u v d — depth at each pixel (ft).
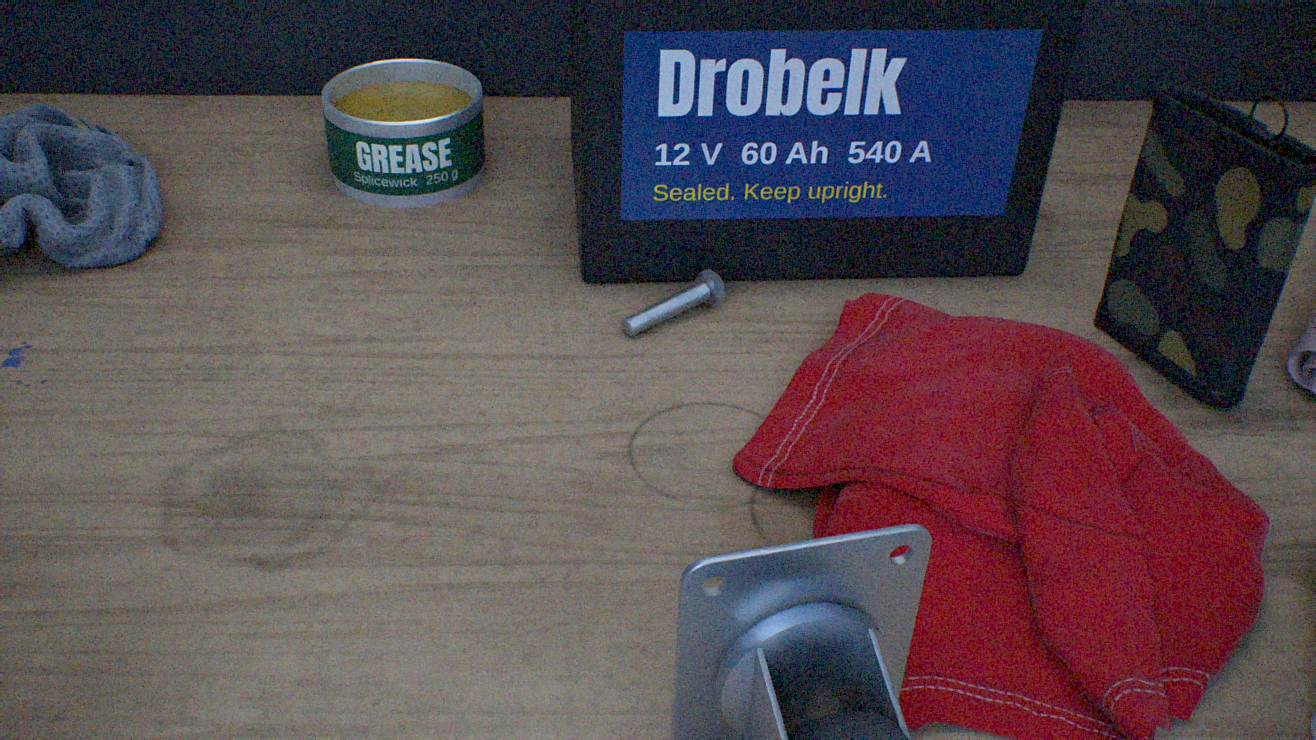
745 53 2.057
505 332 2.169
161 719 1.515
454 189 2.525
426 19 2.806
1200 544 1.687
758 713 1.323
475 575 1.714
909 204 2.235
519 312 2.219
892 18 2.042
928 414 1.867
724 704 1.350
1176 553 1.691
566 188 2.579
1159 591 1.664
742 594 1.306
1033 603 1.656
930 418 1.860
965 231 2.276
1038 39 2.078
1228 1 2.851
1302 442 1.980
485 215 2.485
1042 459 1.815
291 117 2.809
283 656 1.595
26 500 1.811
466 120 2.473
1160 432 1.940
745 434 1.965
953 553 1.736
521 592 1.691
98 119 2.780
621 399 2.028
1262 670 1.612
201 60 2.841
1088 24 2.865
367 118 2.518
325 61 2.853
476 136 2.522
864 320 2.150
